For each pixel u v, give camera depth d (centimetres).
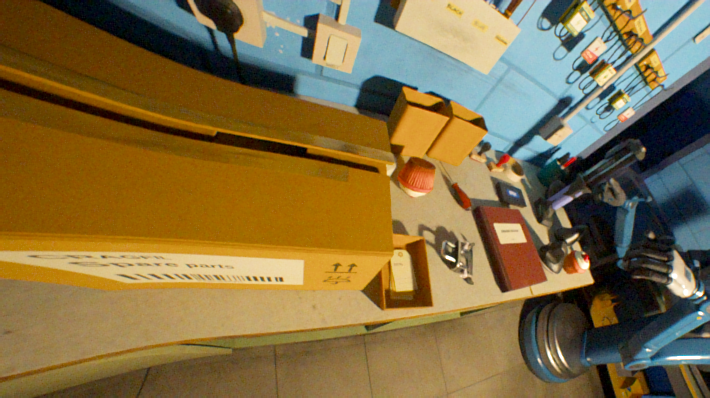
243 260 19.6
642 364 78.7
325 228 21.6
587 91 59.9
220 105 19.3
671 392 166.6
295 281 27.4
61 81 14.1
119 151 14.7
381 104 53.7
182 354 45.9
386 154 27.7
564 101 62.8
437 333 133.5
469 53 40.6
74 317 19.3
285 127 22.0
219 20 26.7
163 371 67.9
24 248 12.9
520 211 69.6
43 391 47.7
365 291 36.3
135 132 15.5
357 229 23.3
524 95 59.0
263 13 30.3
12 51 14.1
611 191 88.2
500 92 57.0
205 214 16.2
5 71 14.9
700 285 53.0
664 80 56.1
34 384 32.4
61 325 19.0
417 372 117.7
